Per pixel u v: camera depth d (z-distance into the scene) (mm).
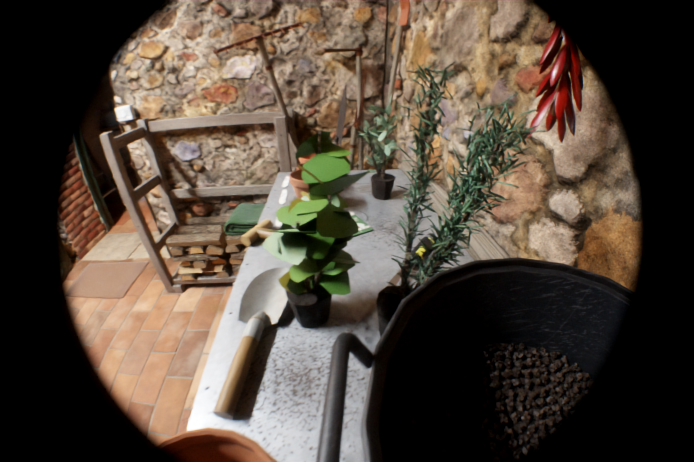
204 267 1503
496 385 225
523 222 470
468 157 247
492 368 244
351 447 274
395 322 186
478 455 180
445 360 252
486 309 259
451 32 650
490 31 483
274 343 394
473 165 264
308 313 389
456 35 627
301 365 365
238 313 443
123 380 1047
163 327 1353
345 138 1571
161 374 1112
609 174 287
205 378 339
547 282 244
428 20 795
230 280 1592
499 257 484
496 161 222
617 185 275
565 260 372
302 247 265
